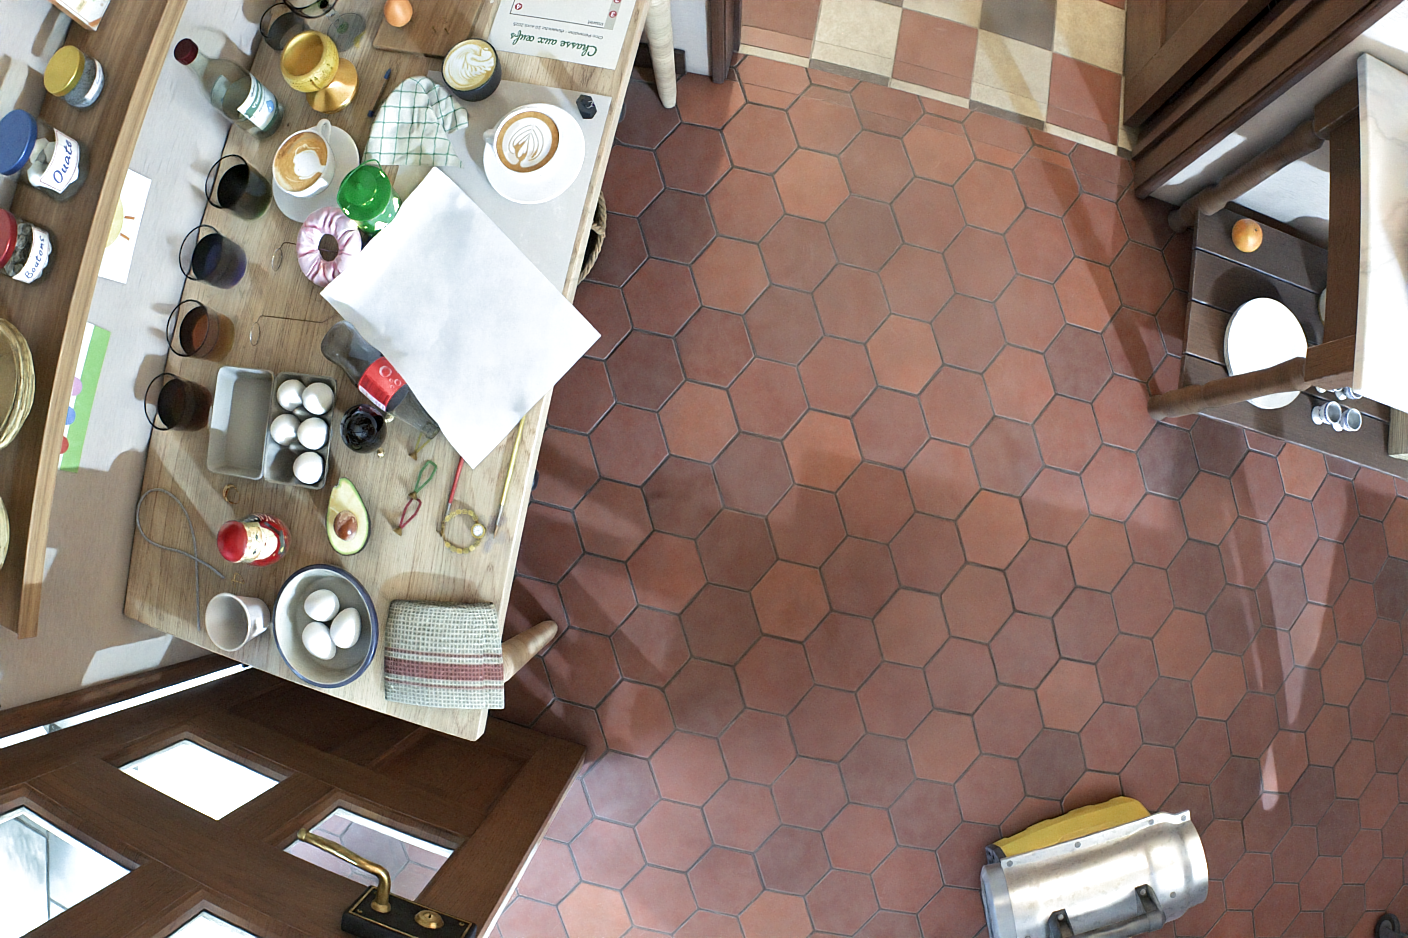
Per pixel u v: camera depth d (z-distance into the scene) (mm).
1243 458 1930
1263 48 1343
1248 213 1858
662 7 1526
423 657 1171
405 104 1216
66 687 1070
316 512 1207
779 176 1984
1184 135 1694
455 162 1219
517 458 1206
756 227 1978
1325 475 1922
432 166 1229
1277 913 1858
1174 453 1933
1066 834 1757
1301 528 1915
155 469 1216
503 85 1234
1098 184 1970
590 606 1939
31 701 986
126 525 1192
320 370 1218
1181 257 1957
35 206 810
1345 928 1846
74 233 807
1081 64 1988
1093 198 1969
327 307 1223
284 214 1214
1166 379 1942
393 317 1217
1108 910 1539
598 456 1957
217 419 1194
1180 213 1895
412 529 1203
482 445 1205
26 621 784
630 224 1983
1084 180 1971
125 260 1070
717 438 1953
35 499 781
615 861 1907
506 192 1208
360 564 1202
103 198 801
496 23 1241
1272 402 1743
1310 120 1346
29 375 758
